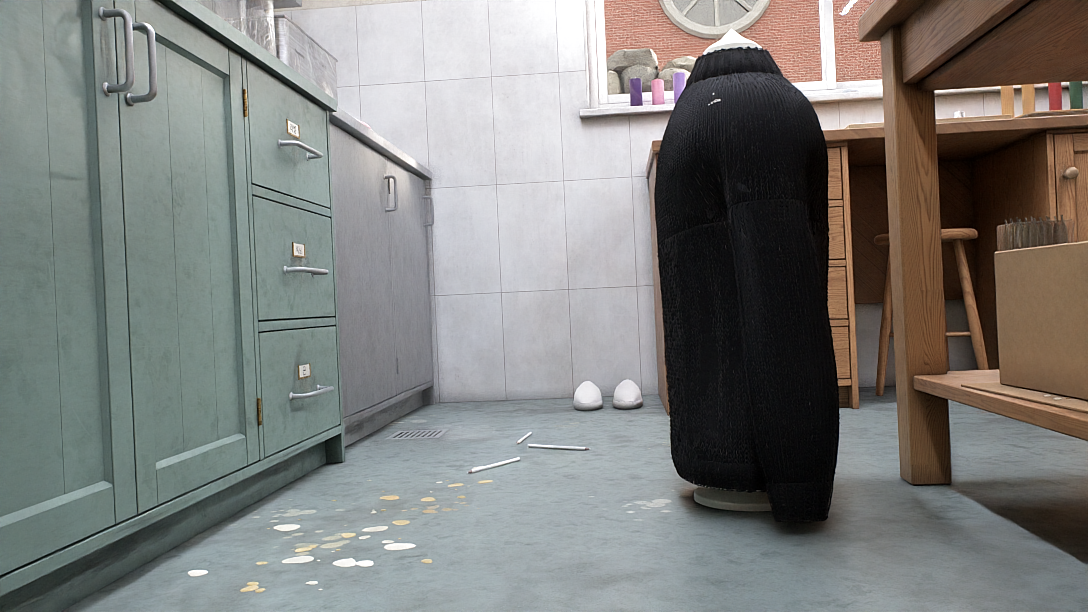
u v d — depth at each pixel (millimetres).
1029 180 2661
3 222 973
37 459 1011
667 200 1441
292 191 1832
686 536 1299
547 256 3256
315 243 1959
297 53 2385
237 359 1549
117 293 1173
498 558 1231
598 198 3240
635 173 3228
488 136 3272
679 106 1462
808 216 1299
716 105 1345
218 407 1471
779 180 1280
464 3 3278
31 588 1035
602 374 3242
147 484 1225
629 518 1422
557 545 1283
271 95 1742
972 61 1362
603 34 3323
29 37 1031
